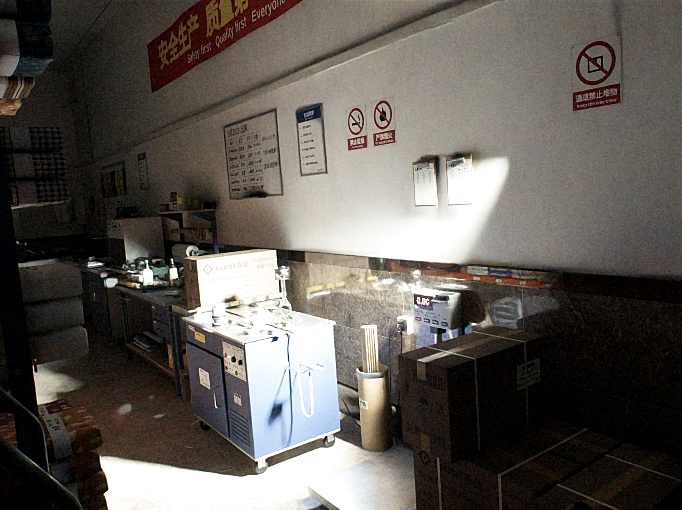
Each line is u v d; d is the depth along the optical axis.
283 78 3.873
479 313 2.690
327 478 2.750
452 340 2.322
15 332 1.252
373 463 2.861
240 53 4.403
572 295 2.274
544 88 2.287
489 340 2.283
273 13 3.906
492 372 2.115
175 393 4.403
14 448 0.801
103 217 8.718
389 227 3.187
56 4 6.511
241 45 4.374
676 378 1.981
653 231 2.004
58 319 1.404
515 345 2.193
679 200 1.921
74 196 9.784
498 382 2.139
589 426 2.283
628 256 2.089
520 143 2.412
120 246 6.682
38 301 1.419
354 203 3.428
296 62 3.766
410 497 2.523
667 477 1.820
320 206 3.738
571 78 2.185
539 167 2.350
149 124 6.419
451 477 2.104
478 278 2.656
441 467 2.144
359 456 3.136
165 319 4.422
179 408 4.071
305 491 2.803
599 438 2.124
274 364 2.983
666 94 1.915
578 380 2.299
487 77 2.511
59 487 0.836
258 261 3.926
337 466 3.038
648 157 1.988
